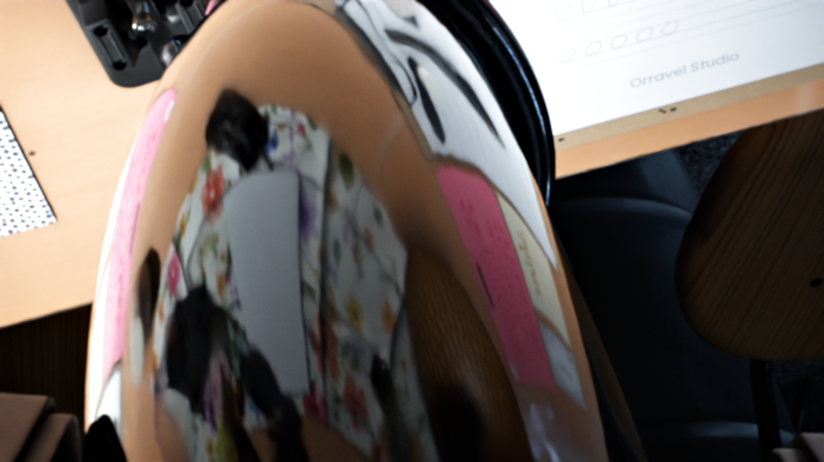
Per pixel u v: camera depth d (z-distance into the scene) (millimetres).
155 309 116
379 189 124
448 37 178
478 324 115
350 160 126
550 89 665
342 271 114
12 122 616
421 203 125
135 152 141
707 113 710
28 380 1195
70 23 582
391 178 126
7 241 673
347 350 108
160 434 106
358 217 120
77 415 1249
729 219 1220
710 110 708
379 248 117
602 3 630
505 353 115
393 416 104
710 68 676
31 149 631
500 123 164
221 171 125
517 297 122
